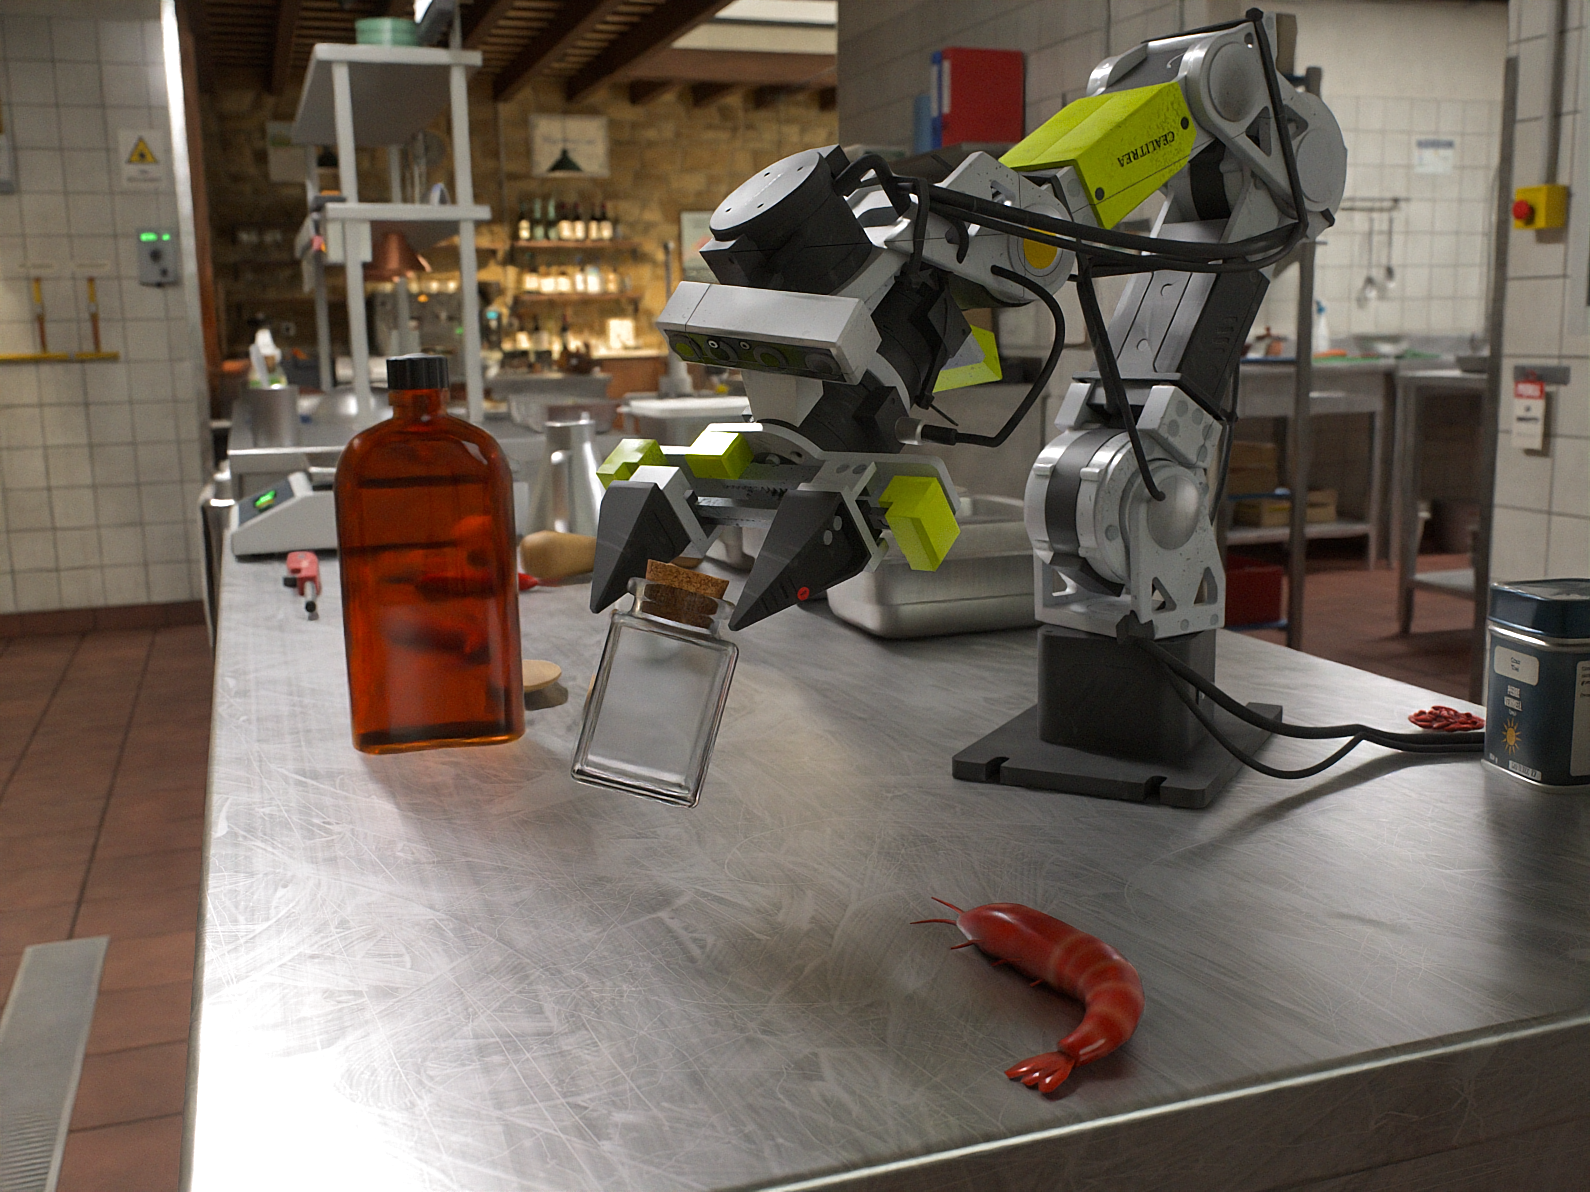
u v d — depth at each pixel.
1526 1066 0.504
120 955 2.838
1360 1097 0.482
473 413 3.447
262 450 2.805
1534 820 0.702
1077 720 0.802
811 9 10.637
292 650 1.131
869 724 0.892
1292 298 7.229
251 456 2.793
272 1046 0.503
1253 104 0.766
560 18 9.386
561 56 9.959
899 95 5.905
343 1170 0.428
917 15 5.701
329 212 3.269
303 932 0.599
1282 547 7.355
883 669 1.032
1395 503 6.771
